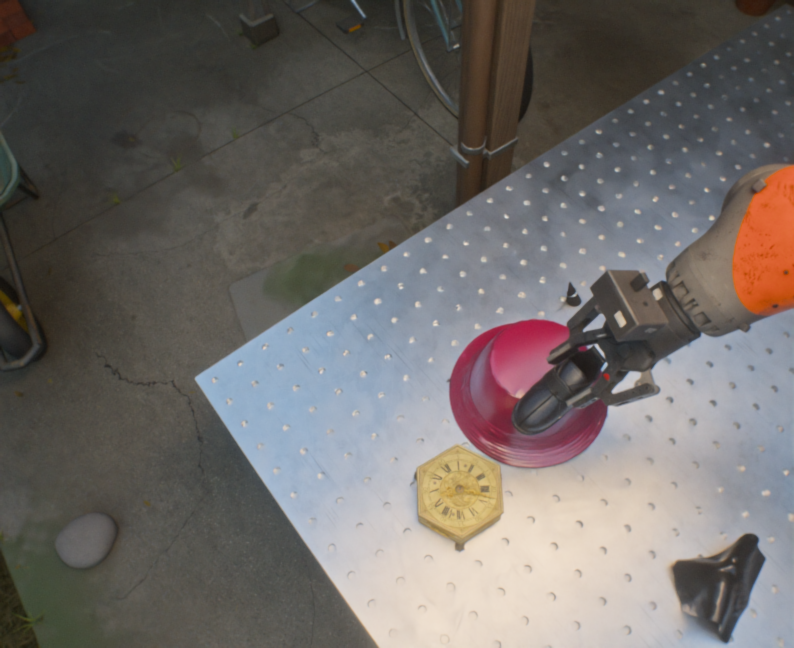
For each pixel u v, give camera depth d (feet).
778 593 2.687
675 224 3.698
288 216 6.814
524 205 3.809
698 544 2.812
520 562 2.817
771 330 3.328
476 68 4.185
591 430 3.055
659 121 4.124
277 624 4.834
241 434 3.173
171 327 6.198
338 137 7.368
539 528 2.887
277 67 8.066
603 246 3.639
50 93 8.093
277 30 8.315
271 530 5.197
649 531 2.853
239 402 3.259
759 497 2.899
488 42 4.005
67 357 6.085
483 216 3.780
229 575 5.029
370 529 2.919
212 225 6.806
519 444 2.985
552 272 3.565
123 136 7.583
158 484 5.423
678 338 2.047
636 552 2.811
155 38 8.544
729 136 4.038
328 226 6.720
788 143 3.994
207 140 7.460
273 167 7.182
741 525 2.842
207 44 8.399
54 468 5.528
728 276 1.846
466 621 2.705
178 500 5.348
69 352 6.111
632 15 8.332
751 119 4.111
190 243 6.700
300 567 5.042
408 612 2.734
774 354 3.258
